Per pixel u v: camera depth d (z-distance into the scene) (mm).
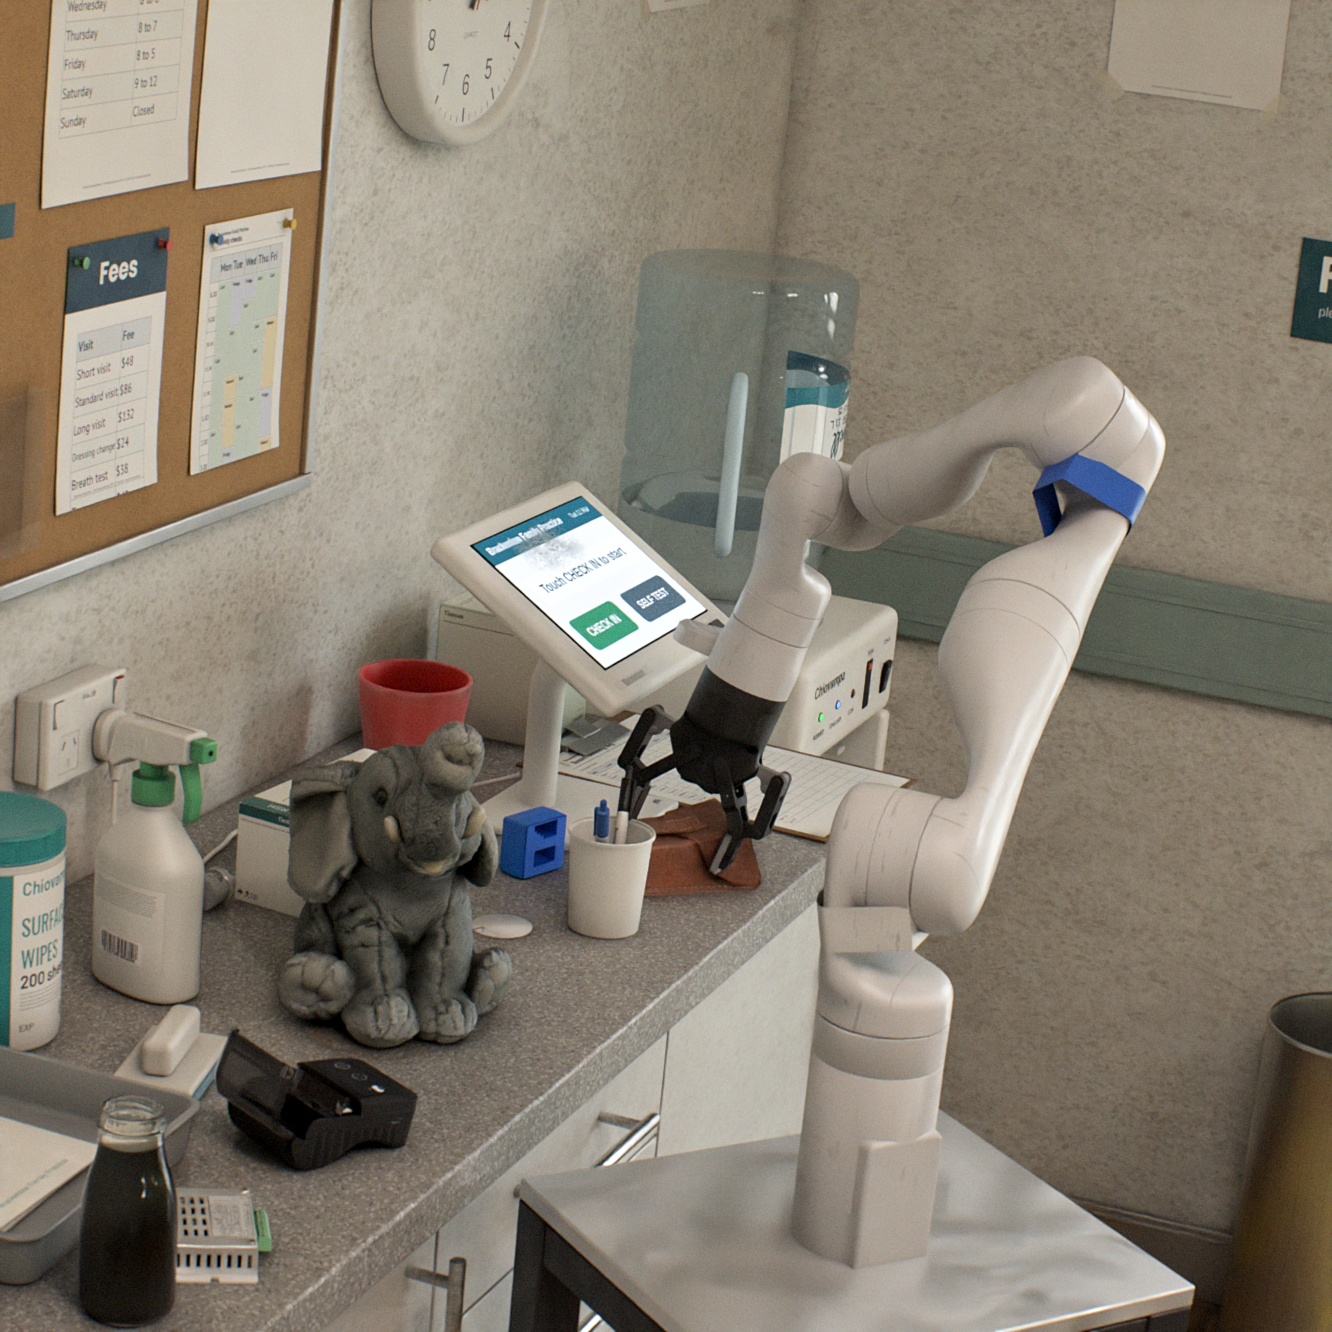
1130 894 3876
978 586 2222
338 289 2811
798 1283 2084
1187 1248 3921
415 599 3082
